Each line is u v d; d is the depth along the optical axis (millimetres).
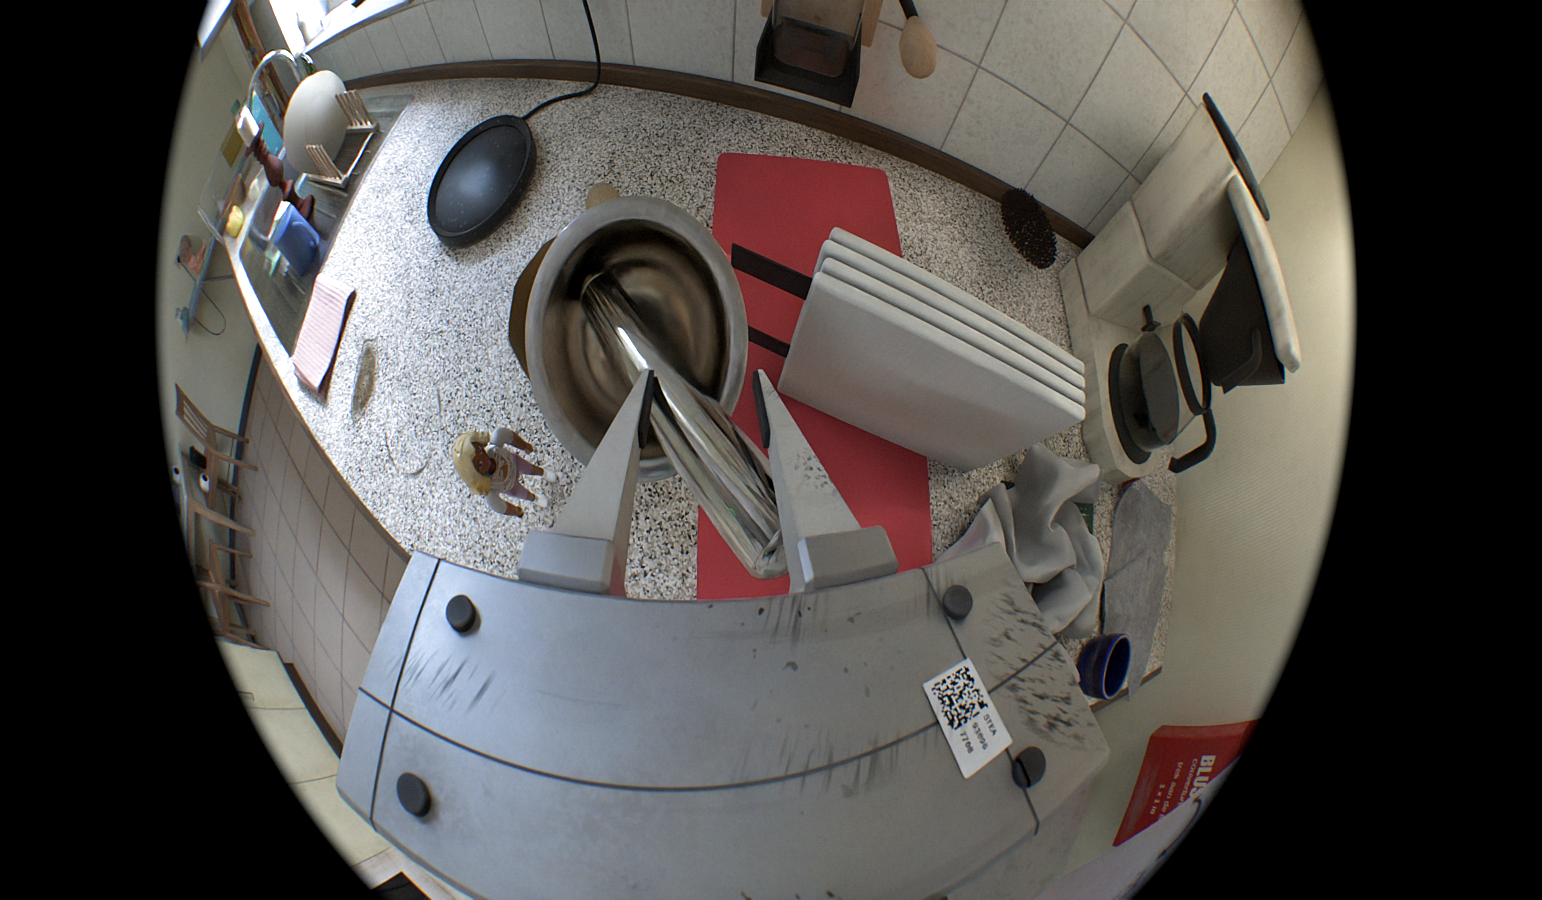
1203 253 222
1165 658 223
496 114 482
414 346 339
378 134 476
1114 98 297
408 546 257
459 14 423
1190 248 228
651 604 55
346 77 516
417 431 305
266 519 628
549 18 437
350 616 702
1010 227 390
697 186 445
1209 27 138
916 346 215
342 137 459
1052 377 201
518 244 400
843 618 55
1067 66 307
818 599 59
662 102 498
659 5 411
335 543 802
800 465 103
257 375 899
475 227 378
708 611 56
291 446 867
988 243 456
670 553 302
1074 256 473
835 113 474
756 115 499
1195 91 206
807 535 82
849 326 228
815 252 420
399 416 306
